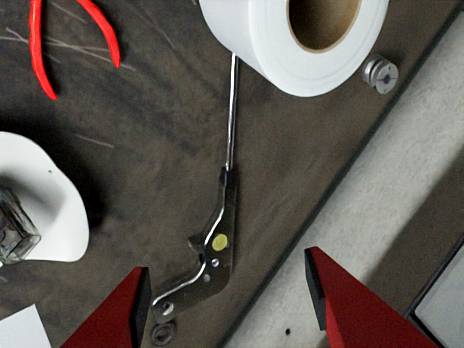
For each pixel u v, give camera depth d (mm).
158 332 762
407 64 776
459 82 758
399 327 149
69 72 574
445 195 716
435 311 547
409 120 788
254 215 764
